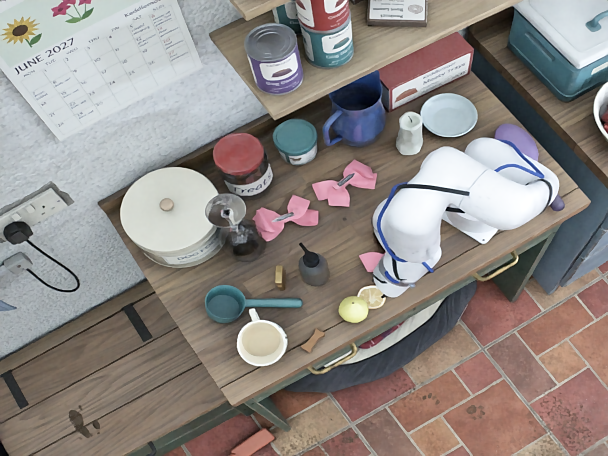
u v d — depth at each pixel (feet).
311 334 5.094
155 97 4.662
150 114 4.786
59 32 3.660
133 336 6.573
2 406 6.344
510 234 5.327
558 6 5.320
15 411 6.328
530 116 6.076
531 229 5.338
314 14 3.789
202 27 4.328
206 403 6.353
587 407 7.751
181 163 5.392
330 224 5.377
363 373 7.604
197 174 5.125
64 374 6.451
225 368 5.017
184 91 4.775
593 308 8.140
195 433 7.338
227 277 5.248
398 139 5.470
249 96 5.232
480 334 8.064
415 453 7.621
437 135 5.617
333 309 5.154
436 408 7.787
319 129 5.651
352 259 5.280
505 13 5.900
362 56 4.302
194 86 4.788
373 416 7.768
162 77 4.455
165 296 5.204
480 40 5.921
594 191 5.900
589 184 5.904
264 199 5.455
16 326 6.225
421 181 3.934
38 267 5.617
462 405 7.793
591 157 5.534
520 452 7.601
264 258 5.294
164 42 4.189
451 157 3.967
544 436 7.657
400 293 4.904
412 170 5.517
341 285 5.214
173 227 4.987
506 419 7.729
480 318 8.127
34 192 4.778
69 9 3.563
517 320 8.111
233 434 7.717
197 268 5.275
